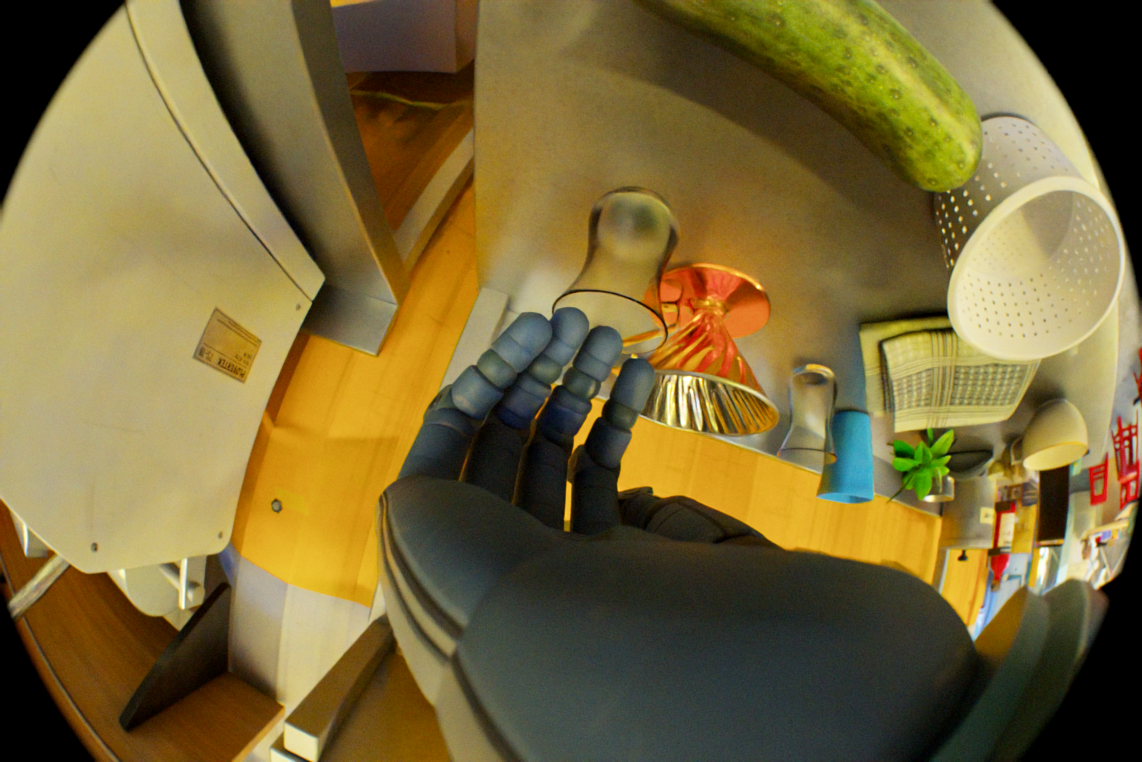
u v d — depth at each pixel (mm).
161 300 117
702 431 279
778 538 389
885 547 463
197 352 162
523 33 100
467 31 327
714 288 232
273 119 122
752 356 306
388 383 374
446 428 92
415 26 291
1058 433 87
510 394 115
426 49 334
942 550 404
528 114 146
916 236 116
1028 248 57
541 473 116
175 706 106
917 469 294
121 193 58
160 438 137
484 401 100
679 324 264
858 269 162
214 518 203
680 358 204
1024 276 70
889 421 312
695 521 72
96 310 68
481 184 204
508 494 101
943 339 148
